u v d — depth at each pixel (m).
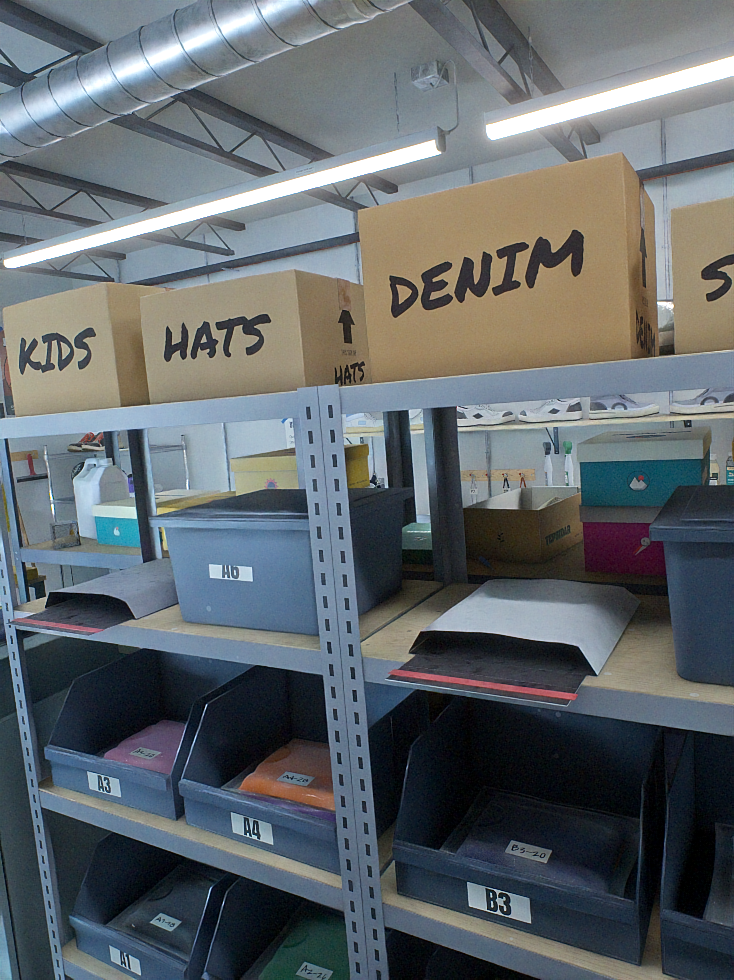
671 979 0.978
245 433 4.553
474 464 3.800
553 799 1.413
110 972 1.623
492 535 1.650
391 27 2.177
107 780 1.544
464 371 1.019
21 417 1.472
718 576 0.885
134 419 1.304
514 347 0.981
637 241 0.987
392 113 2.833
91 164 3.126
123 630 1.403
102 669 1.767
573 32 2.298
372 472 4.097
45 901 1.675
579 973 1.013
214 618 1.340
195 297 1.247
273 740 1.677
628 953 1.008
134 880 1.848
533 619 1.095
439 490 1.473
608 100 2.130
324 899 1.237
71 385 1.444
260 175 2.842
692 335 0.878
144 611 1.449
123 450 4.547
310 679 1.683
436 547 1.530
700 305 0.868
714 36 2.403
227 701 1.544
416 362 1.052
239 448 4.595
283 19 1.467
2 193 3.414
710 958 0.950
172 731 1.733
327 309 1.249
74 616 1.486
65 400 1.462
